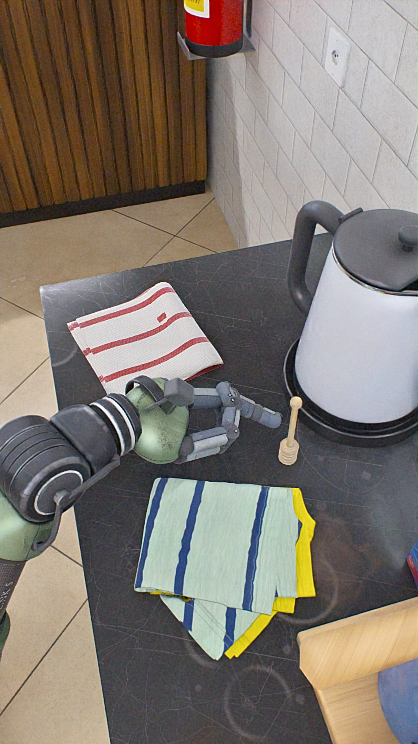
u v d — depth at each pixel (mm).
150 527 627
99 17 1908
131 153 2280
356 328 608
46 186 2287
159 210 2491
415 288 700
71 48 1954
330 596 605
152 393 613
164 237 2385
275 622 590
